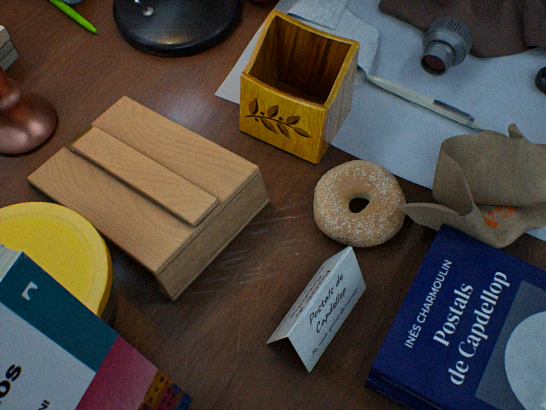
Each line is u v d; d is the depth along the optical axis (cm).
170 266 51.6
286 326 49.9
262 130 61.2
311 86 63.3
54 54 68.6
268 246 57.1
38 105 62.7
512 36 67.2
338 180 57.2
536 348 48.3
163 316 54.1
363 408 50.2
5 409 33.4
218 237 54.9
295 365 51.9
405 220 58.1
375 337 52.9
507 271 51.3
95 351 38.5
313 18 69.2
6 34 64.7
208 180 55.1
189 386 51.2
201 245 53.6
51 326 35.0
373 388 50.1
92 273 48.2
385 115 63.8
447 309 50.0
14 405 33.8
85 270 48.4
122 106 63.7
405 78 66.0
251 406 50.4
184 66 67.5
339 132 62.9
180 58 68.0
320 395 50.7
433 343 48.7
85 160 59.9
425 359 48.1
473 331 49.1
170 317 54.1
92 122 64.1
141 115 62.2
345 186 57.2
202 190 53.5
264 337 53.1
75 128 63.8
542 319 49.4
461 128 62.8
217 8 68.9
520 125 62.9
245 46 68.7
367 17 70.3
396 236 57.4
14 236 49.9
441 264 51.8
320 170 60.9
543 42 66.0
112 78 66.9
